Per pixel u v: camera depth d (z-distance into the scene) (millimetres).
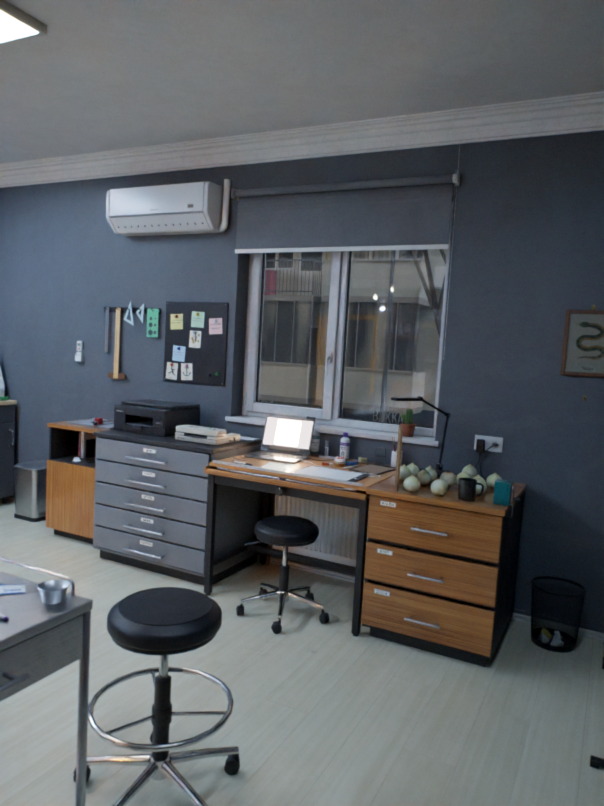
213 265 4194
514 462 3382
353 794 1995
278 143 3870
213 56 2856
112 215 4309
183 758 1951
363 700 2538
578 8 2304
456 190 3429
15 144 4362
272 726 2329
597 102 3034
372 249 3652
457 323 3481
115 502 3846
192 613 1830
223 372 4189
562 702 2609
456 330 3486
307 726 2341
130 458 3716
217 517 3603
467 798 2007
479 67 2814
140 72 3072
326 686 2628
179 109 3530
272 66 2923
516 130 3266
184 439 3719
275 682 2636
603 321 3138
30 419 5075
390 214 3599
